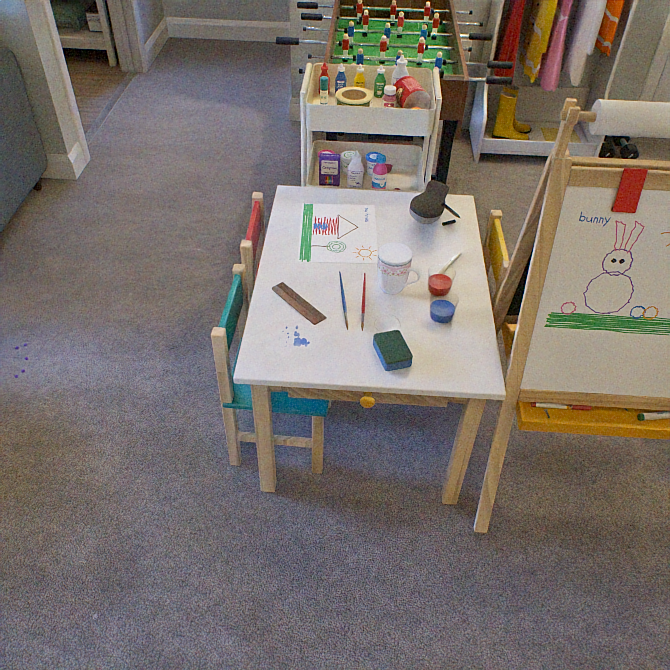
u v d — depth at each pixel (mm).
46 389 2068
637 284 1341
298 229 1855
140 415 2002
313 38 3117
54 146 2854
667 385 1467
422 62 2425
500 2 2746
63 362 2152
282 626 1559
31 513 1758
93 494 1803
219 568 1659
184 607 1587
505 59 2866
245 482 1840
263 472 1753
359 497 1814
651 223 1272
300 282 1688
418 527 1752
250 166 3062
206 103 3517
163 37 4066
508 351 1631
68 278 2457
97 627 1549
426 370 1477
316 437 1747
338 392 1497
